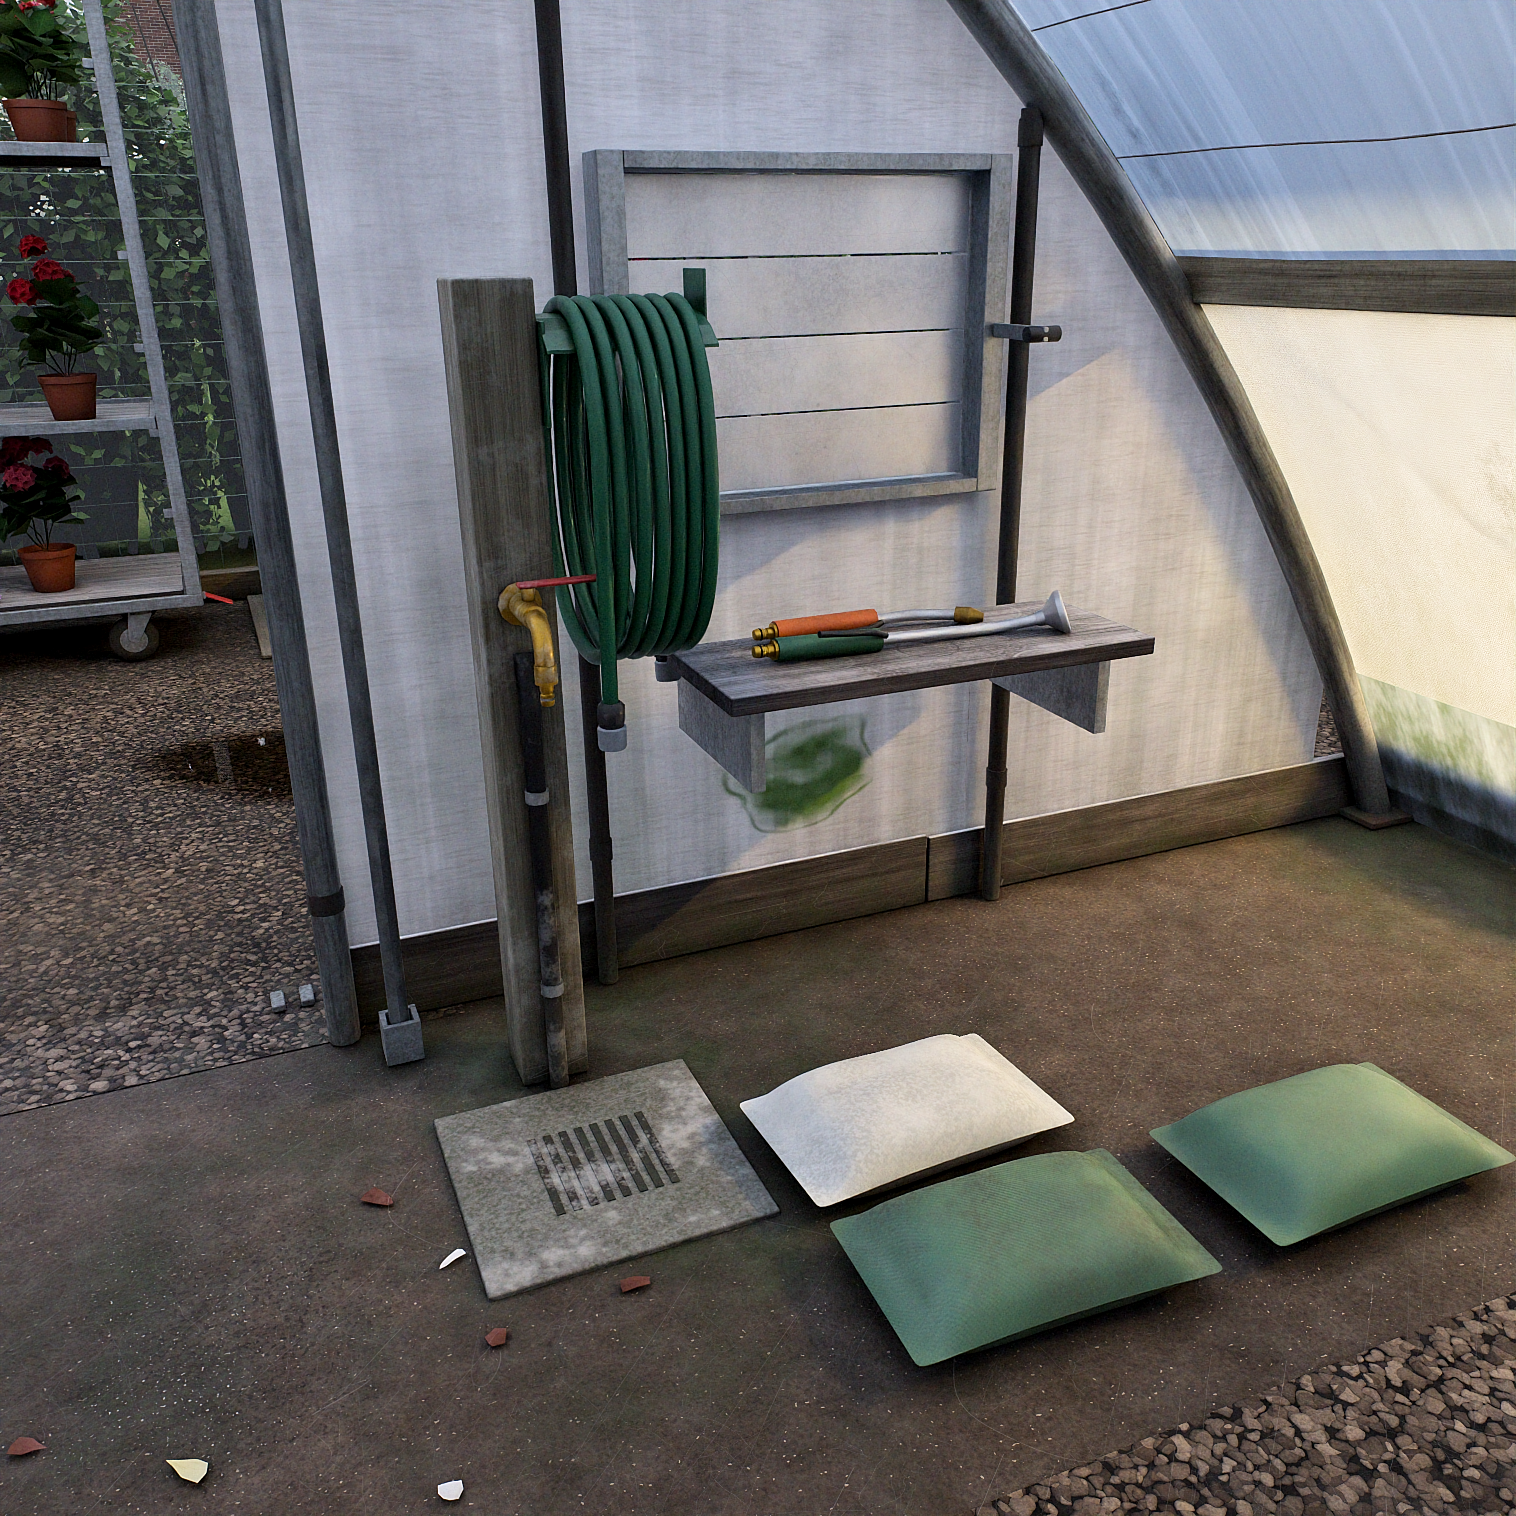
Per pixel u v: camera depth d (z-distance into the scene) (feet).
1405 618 7.361
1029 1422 4.207
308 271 4.931
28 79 10.873
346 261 5.329
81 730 10.399
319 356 5.037
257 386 5.189
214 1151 5.527
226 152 4.911
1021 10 5.938
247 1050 6.208
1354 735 8.162
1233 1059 6.036
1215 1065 5.994
